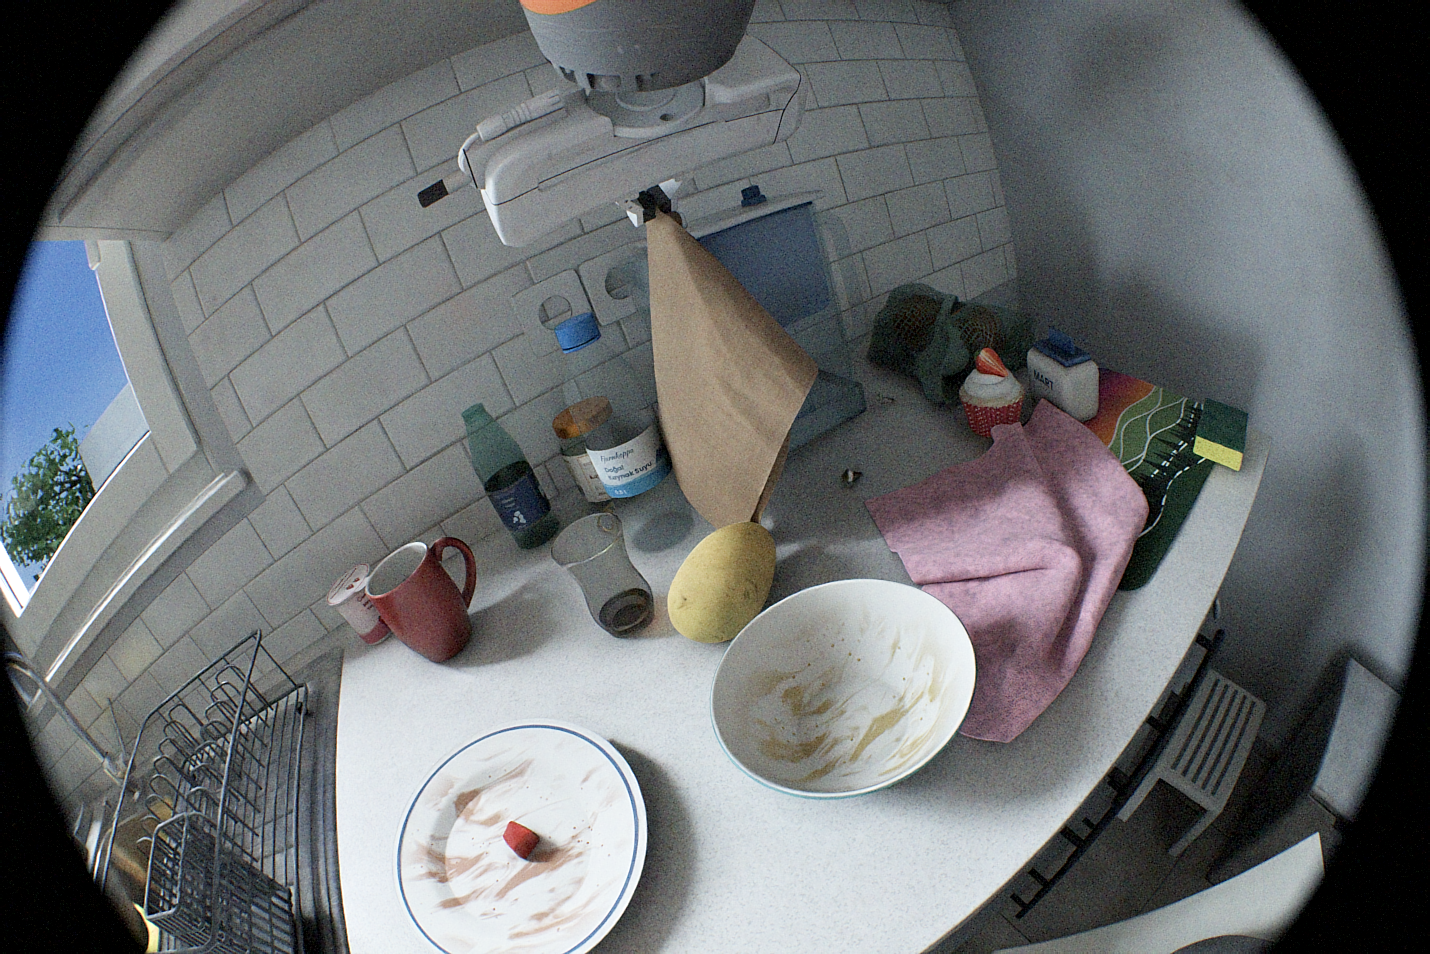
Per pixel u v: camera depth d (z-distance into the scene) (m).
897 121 0.685
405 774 0.362
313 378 0.486
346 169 0.415
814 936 0.204
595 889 0.243
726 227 0.444
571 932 0.219
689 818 0.286
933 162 0.741
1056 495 0.388
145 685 0.431
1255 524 0.590
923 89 0.680
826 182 0.678
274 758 0.406
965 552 0.358
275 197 0.382
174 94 0.128
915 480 0.477
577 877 0.259
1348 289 0.252
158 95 0.113
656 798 0.304
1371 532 0.307
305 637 0.569
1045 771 0.230
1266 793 0.456
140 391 0.392
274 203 0.385
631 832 0.268
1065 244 0.772
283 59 0.204
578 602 0.488
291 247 0.418
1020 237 0.860
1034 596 0.301
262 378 0.452
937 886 0.204
